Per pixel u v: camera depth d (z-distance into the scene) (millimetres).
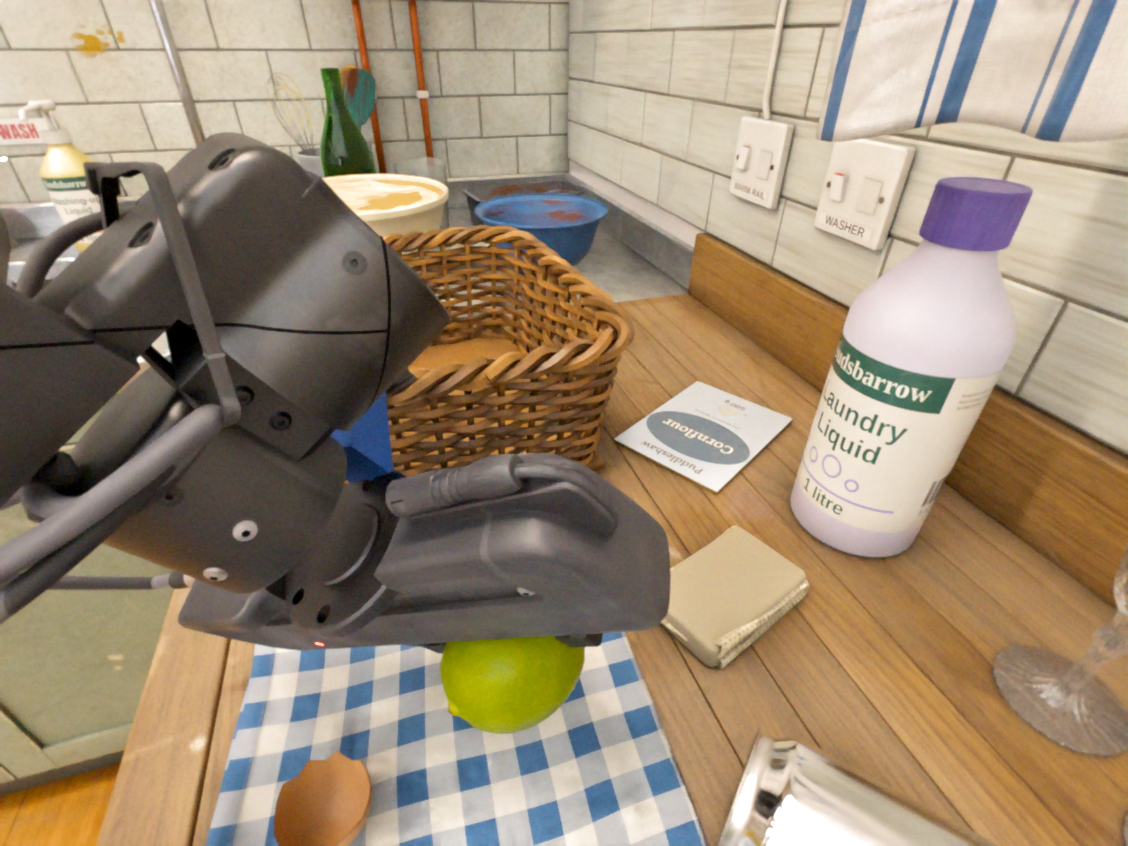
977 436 447
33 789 1093
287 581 208
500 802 277
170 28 920
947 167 446
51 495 126
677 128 814
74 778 1109
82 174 930
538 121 1224
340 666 337
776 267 660
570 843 263
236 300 133
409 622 213
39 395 113
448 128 1178
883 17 231
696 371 645
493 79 1155
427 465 412
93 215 170
